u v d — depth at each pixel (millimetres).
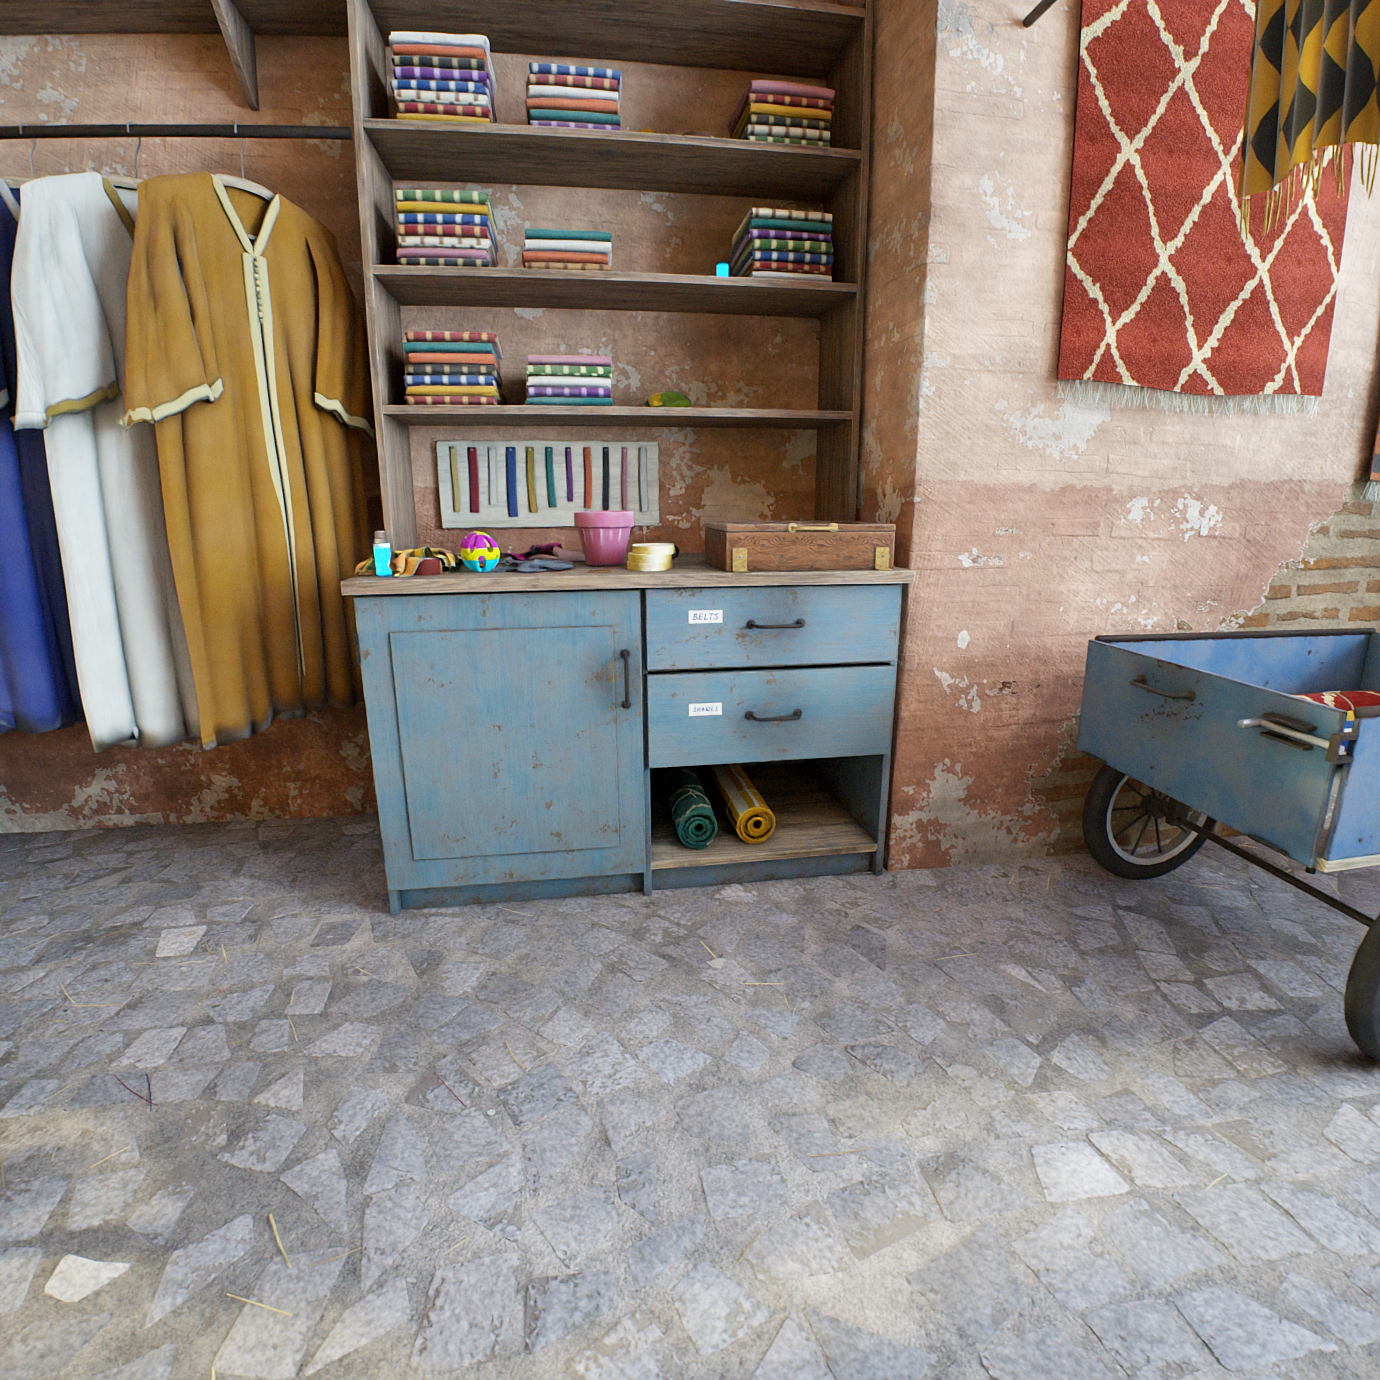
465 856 1649
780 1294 859
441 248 1667
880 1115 1126
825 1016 1353
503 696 1575
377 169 1684
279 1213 952
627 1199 986
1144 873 1805
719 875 1820
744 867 1826
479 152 1696
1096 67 1463
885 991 1423
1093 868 1891
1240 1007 1346
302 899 1752
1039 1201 973
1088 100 1479
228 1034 1290
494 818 1638
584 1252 910
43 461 1530
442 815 1617
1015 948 1555
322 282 1679
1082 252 1556
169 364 1433
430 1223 947
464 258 1682
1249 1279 849
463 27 1691
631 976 1472
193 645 1600
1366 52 779
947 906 1722
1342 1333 775
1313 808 1090
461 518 2058
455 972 1480
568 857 1695
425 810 1608
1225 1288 840
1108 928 1619
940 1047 1272
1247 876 1835
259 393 1615
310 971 1474
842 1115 1127
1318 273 1650
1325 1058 1208
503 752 1605
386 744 1564
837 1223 951
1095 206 1533
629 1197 989
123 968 1464
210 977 1449
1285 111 891
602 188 1917
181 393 1456
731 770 2061
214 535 1576
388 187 1792
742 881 1834
